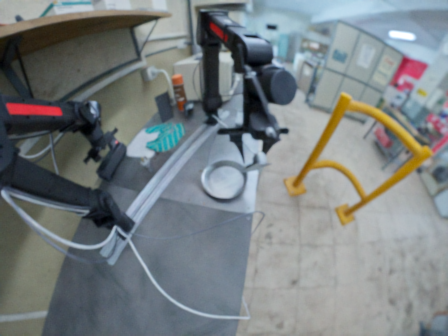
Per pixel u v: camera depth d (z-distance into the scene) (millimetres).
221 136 601
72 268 237
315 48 5725
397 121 1273
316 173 1593
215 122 612
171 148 559
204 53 345
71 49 180
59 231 253
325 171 1615
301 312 749
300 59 2938
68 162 295
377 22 1911
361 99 2090
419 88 922
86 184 382
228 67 616
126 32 345
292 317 733
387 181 710
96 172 394
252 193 438
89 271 249
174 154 508
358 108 644
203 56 362
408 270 721
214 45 338
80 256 268
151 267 295
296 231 1186
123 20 229
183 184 455
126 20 240
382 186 757
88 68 271
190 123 667
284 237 1158
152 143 576
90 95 314
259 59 201
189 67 630
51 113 120
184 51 863
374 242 1020
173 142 577
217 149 553
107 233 333
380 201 1319
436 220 975
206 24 250
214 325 219
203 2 615
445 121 1674
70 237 295
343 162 1725
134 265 290
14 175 55
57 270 212
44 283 152
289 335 639
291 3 3278
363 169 1657
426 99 851
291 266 999
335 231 1154
